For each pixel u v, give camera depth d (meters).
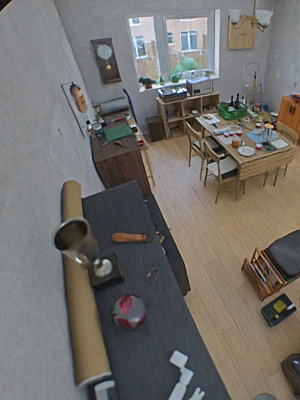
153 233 0.638
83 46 2.592
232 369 1.654
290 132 2.793
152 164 3.483
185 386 0.380
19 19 0.745
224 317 1.959
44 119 0.726
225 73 3.927
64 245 0.408
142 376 0.394
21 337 0.278
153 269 0.561
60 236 0.398
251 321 1.930
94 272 0.498
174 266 1.518
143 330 0.458
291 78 3.731
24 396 0.240
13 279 0.310
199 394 0.371
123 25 2.633
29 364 0.270
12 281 0.306
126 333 0.451
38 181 0.534
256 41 3.675
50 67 1.039
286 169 3.144
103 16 2.454
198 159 3.565
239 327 1.895
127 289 0.522
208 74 3.819
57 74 1.169
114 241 0.616
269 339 1.815
